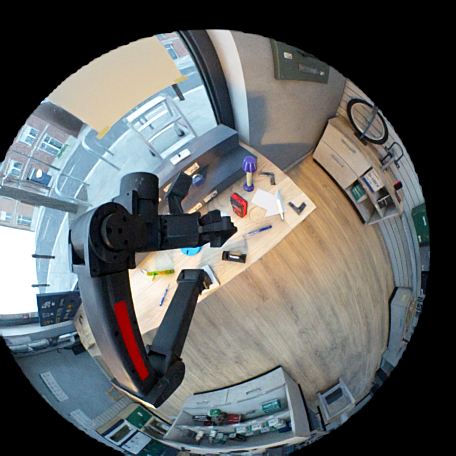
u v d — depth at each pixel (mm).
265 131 442
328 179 915
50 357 634
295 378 819
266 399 592
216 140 388
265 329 998
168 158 430
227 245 494
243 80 166
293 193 442
